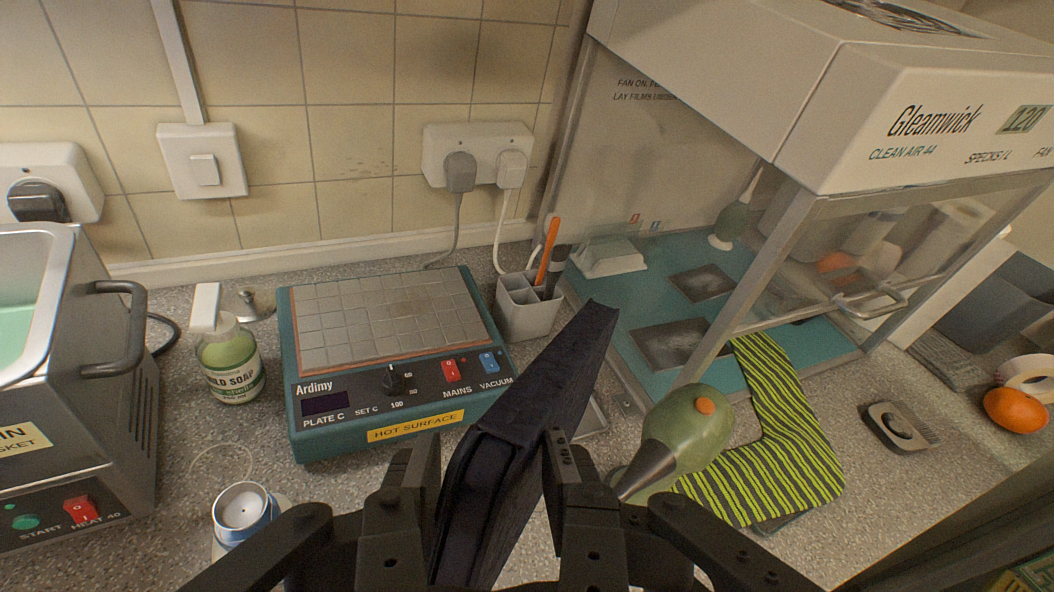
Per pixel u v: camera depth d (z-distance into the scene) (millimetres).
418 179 679
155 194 553
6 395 285
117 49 452
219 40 478
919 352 794
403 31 540
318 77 537
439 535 149
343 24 511
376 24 524
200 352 496
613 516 111
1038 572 869
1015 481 941
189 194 539
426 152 632
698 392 402
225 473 470
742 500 530
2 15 408
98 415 350
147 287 612
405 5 522
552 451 145
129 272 591
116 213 550
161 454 472
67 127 478
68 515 376
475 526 141
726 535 103
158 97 490
